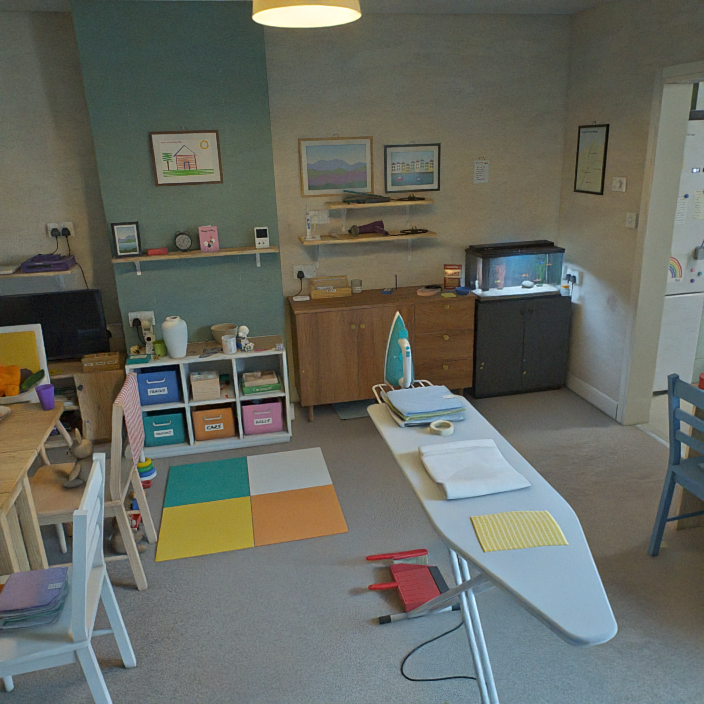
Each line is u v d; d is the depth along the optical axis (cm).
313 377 400.3
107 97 338.2
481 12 390.0
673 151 341.9
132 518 308.1
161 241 367.4
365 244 424.6
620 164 373.4
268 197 372.5
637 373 383.2
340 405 434.4
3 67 349.1
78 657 177.3
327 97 390.1
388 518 305.6
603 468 344.5
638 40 347.0
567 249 441.2
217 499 326.6
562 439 379.1
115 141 345.7
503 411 421.0
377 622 239.5
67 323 383.1
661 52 330.3
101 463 196.6
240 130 357.6
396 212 422.2
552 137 429.0
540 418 408.5
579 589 125.4
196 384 365.2
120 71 335.7
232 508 318.0
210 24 337.7
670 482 260.2
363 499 322.7
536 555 136.0
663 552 273.7
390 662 220.9
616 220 382.6
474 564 135.5
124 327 378.4
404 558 268.4
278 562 276.2
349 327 394.8
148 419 367.4
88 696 211.4
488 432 193.9
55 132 364.5
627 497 316.1
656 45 333.5
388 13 382.4
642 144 352.2
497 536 142.9
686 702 201.3
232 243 376.4
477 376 432.2
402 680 213.3
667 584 254.2
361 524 301.6
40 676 220.2
